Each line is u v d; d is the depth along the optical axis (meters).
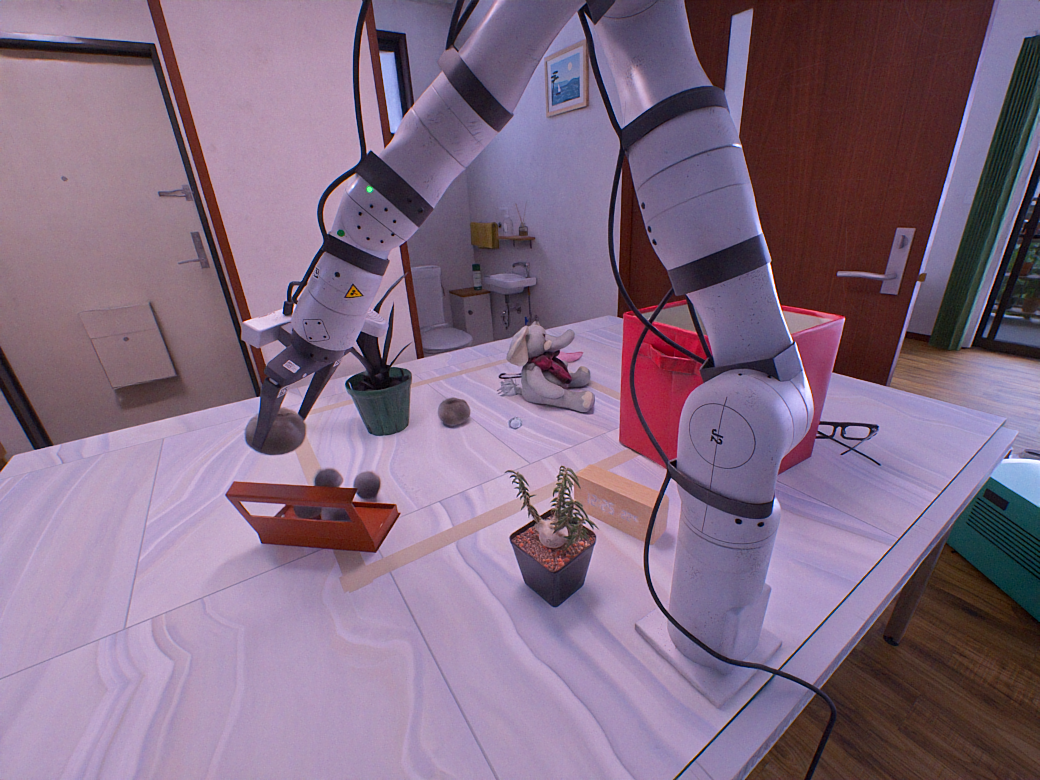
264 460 0.943
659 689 0.471
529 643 0.528
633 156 0.381
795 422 0.364
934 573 1.489
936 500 0.733
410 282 1.467
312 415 1.140
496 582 0.615
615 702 0.461
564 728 0.440
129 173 2.271
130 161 2.259
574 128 2.152
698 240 0.361
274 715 0.461
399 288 1.459
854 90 1.162
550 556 0.557
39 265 2.189
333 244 0.453
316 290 0.476
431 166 0.409
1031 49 2.699
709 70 1.468
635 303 2.032
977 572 1.481
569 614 0.563
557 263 2.546
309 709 0.466
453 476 0.859
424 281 3.006
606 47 0.406
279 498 0.622
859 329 1.305
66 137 2.104
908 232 1.144
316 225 1.268
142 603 0.602
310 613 0.579
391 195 0.409
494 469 0.876
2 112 1.963
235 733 0.445
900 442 0.898
